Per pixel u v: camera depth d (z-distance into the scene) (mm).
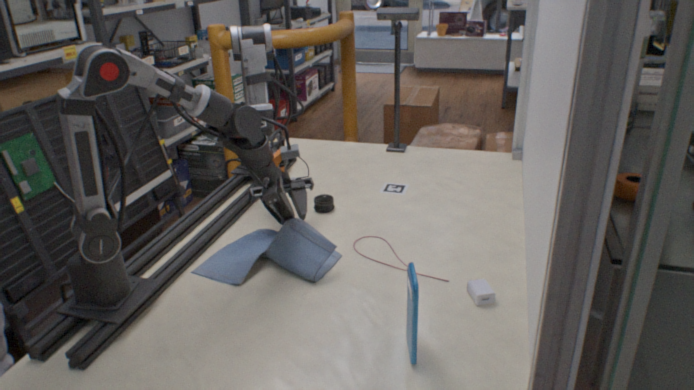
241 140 1011
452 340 869
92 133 820
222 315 945
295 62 4601
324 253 1038
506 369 806
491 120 4541
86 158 825
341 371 811
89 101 801
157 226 2451
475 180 1468
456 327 899
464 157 1632
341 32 2474
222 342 879
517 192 1389
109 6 2503
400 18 1534
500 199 1353
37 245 1829
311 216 1293
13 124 1809
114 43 2834
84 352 822
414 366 817
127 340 889
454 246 1144
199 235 1157
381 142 4091
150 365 833
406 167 1569
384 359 833
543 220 808
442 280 1028
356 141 2963
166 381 801
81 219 853
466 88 5610
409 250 1134
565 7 771
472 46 6124
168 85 866
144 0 2603
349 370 813
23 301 1754
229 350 861
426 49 6279
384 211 1307
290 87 4524
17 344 2036
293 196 1190
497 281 1020
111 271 901
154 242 1133
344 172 1546
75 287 912
